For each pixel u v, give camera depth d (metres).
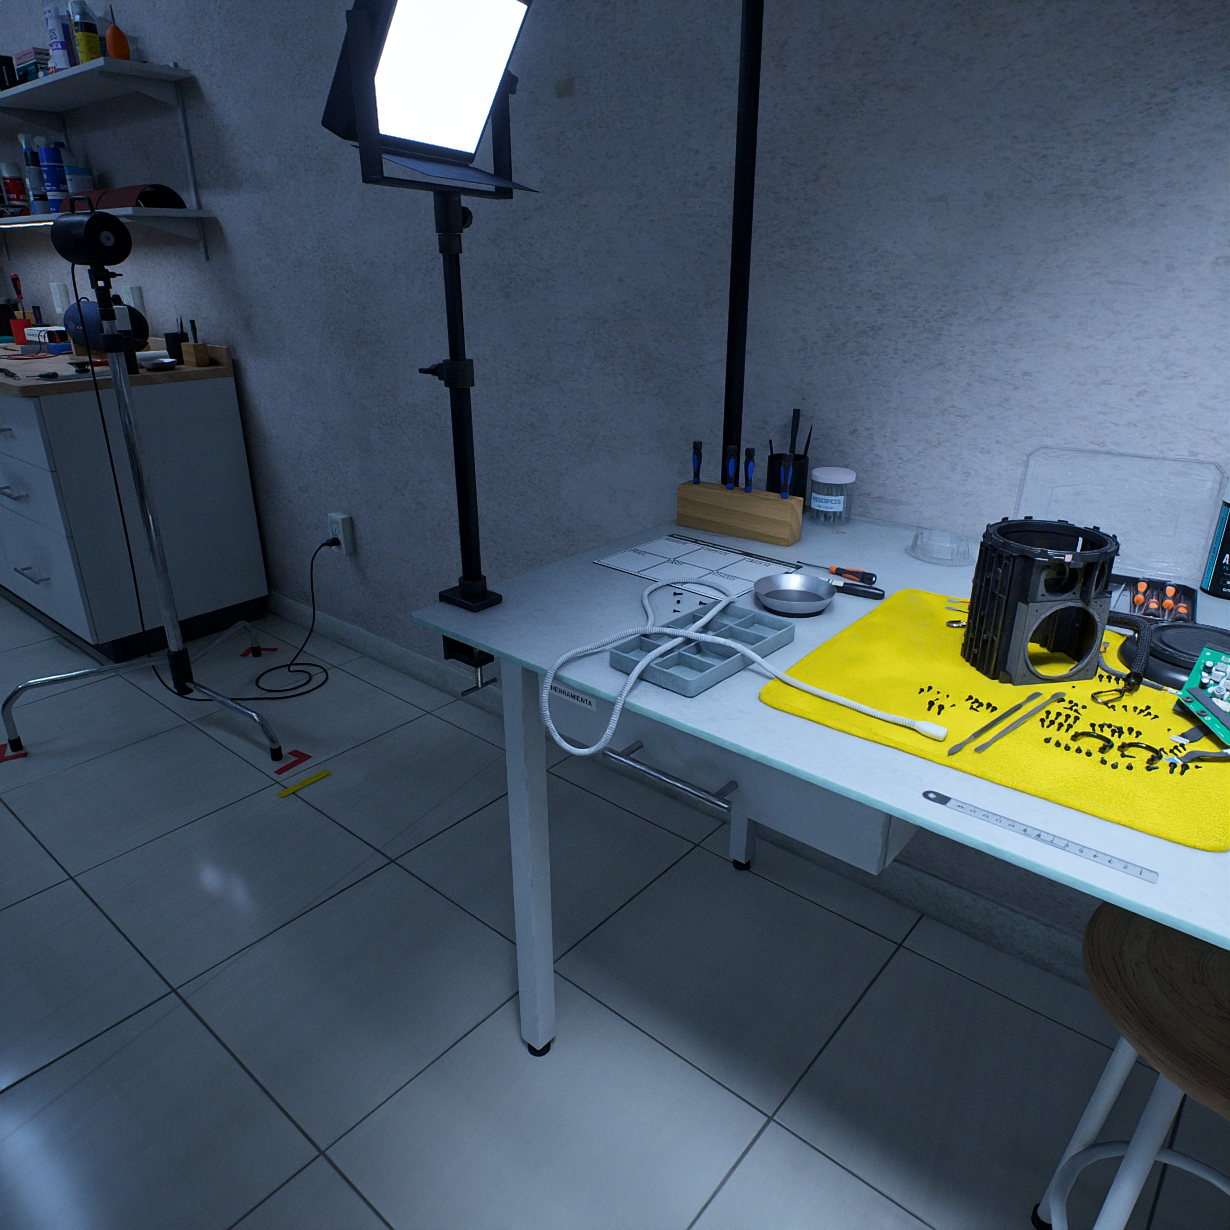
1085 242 1.194
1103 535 0.898
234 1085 1.325
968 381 1.346
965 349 1.335
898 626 1.048
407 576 2.492
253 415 2.799
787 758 0.779
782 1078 1.336
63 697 2.496
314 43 2.100
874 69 1.305
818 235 1.433
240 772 2.131
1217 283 1.114
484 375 2.046
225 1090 1.317
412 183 0.874
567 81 1.664
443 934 1.619
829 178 1.395
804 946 1.592
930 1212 1.147
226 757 2.195
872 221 1.370
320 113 2.159
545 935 1.291
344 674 2.634
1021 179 1.222
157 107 2.643
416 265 2.090
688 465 1.737
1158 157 1.116
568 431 1.923
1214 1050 0.728
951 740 0.800
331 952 1.577
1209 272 1.116
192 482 2.741
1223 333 1.125
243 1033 1.413
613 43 1.577
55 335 3.297
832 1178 1.189
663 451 1.768
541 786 1.198
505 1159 1.214
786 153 1.428
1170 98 1.092
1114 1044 1.392
